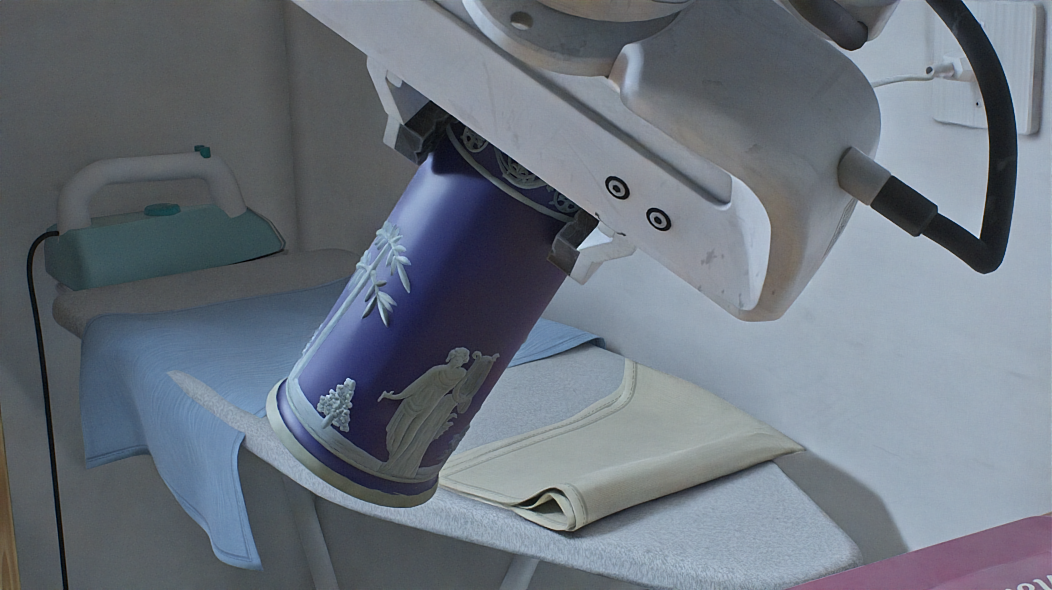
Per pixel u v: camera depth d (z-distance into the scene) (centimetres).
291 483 168.2
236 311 170.7
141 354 156.2
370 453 57.3
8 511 162.2
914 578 90.6
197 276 186.0
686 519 115.2
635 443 128.9
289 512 221.5
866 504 132.4
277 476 219.4
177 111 201.6
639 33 45.1
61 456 202.2
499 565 183.9
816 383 135.0
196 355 154.6
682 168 46.0
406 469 57.9
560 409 138.5
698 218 46.6
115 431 163.6
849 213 47.3
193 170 192.0
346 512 215.4
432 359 55.8
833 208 44.9
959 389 122.0
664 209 47.2
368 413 56.7
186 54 200.8
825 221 44.8
